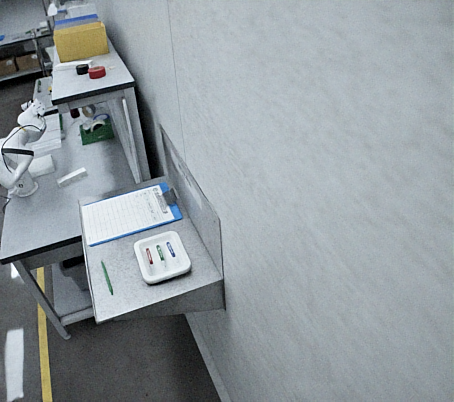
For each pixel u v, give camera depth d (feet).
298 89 1.193
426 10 0.643
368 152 0.956
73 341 6.163
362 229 1.081
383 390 1.183
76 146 6.865
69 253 5.310
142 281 3.152
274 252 1.841
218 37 1.710
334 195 1.178
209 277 3.165
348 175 1.074
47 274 7.446
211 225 2.963
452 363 0.835
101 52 4.927
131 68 5.132
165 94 3.300
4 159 4.395
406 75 0.749
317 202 1.297
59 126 7.575
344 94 0.977
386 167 0.905
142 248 3.428
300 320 1.759
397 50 0.749
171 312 3.189
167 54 2.795
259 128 1.584
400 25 0.716
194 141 2.757
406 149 0.819
